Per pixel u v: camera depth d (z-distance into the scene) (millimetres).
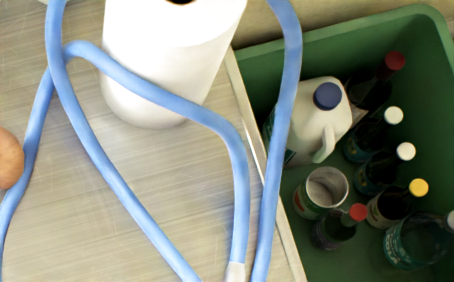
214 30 778
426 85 1735
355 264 1888
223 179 990
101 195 985
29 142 975
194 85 881
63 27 1014
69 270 973
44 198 984
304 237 1895
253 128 995
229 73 1004
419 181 1684
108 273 973
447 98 1680
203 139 996
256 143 992
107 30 851
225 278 958
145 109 937
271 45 1647
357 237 1897
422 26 1690
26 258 974
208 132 998
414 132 1818
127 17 779
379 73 1679
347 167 1919
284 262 977
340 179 1825
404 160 1697
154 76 848
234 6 781
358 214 1673
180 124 999
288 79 891
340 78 1863
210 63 842
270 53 1649
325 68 1790
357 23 1655
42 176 988
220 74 1008
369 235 1898
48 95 963
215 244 979
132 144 994
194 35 777
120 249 977
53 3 857
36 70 1006
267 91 1821
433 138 1758
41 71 1006
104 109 1000
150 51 798
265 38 1710
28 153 975
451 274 1818
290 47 849
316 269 1885
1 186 951
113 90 944
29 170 976
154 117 956
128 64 852
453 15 1883
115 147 994
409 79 1787
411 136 1833
